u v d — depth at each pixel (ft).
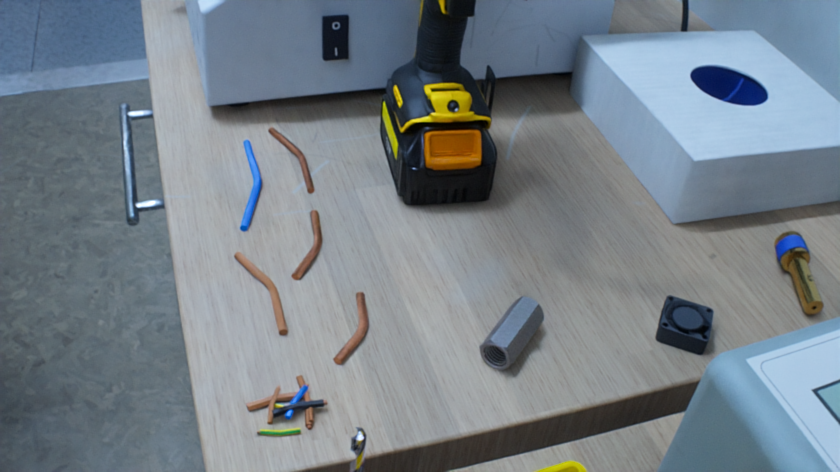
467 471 1.293
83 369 5.117
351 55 2.342
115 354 5.237
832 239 2.094
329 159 2.219
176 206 2.023
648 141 2.165
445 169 2.015
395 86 2.118
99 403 4.921
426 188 2.044
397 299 1.823
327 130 2.328
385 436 1.535
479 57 2.472
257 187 2.074
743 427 0.966
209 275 1.842
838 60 2.507
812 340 1.042
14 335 5.284
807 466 0.888
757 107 2.201
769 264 1.996
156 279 5.806
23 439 4.655
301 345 1.699
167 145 2.224
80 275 5.779
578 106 2.528
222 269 1.860
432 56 2.042
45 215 6.265
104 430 4.769
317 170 2.177
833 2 2.484
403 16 2.312
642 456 1.331
